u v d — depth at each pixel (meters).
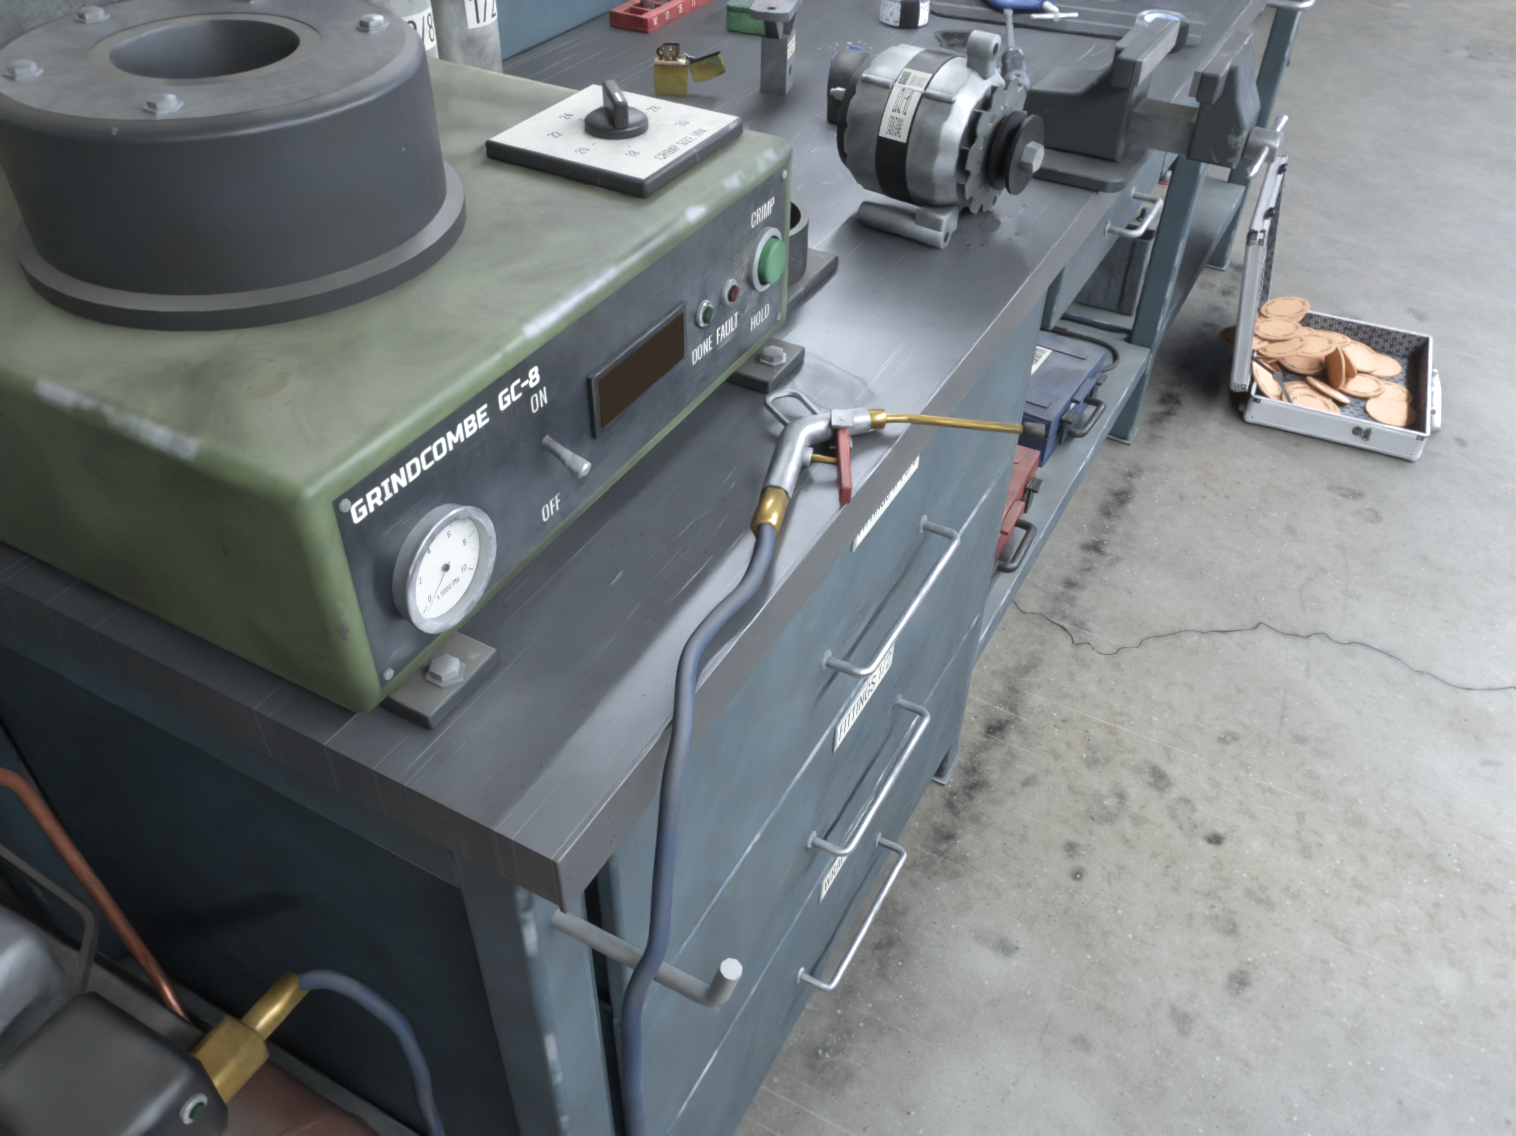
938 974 1.542
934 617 1.285
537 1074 0.789
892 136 1.050
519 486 0.692
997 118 1.042
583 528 0.785
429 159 0.700
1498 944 1.591
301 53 0.666
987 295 1.033
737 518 0.796
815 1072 1.441
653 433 0.817
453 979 0.908
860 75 1.076
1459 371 2.683
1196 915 1.615
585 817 0.611
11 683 1.010
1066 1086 1.434
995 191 1.107
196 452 0.566
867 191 1.190
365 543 0.588
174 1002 0.839
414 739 0.647
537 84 0.932
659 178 0.783
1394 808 1.757
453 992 0.924
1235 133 1.149
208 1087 0.659
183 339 0.636
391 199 0.670
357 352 0.630
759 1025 1.191
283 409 0.589
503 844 0.607
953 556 1.268
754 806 0.929
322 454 0.561
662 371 0.790
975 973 1.544
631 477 0.828
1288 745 1.845
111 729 0.956
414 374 0.615
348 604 0.593
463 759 0.637
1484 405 2.580
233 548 0.598
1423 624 2.056
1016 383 1.261
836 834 1.213
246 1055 0.726
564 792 0.622
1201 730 1.864
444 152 0.829
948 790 1.766
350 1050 1.148
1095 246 1.395
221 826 0.962
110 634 0.703
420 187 0.693
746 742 0.859
